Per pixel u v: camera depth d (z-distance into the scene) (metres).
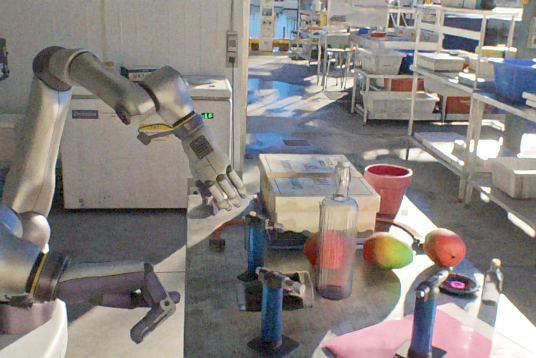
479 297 1.359
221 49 4.604
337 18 9.124
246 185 4.860
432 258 1.472
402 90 7.862
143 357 2.587
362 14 9.244
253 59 13.181
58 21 4.418
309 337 1.179
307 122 7.212
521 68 3.838
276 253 1.545
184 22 4.514
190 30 4.538
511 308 1.316
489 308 1.313
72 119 3.911
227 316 1.243
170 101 1.147
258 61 12.864
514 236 4.029
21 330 1.274
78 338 2.707
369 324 1.233
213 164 1.158
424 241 1.507
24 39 4.430
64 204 4.075
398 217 1.821
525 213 3.784
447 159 4.886
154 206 4.146
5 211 0.774
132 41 4.516
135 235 3.826
